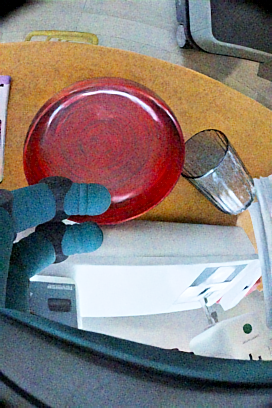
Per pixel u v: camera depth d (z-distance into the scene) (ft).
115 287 0.904
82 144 0.693
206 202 1.059
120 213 0.794
